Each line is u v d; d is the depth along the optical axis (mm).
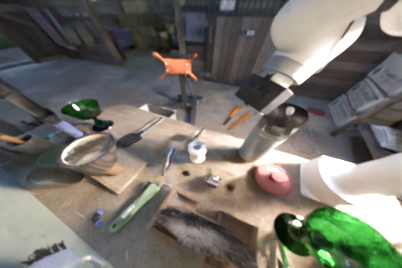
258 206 327
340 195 281
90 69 3490
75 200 341
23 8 3213
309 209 321
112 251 268
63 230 279
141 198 326
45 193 355
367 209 319
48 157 382
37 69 3536
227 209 322
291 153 1400
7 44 6283
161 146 474
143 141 493
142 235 287
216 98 2282
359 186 256
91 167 264
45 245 222
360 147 1450
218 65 2385
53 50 3972
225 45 2059
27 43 3508
